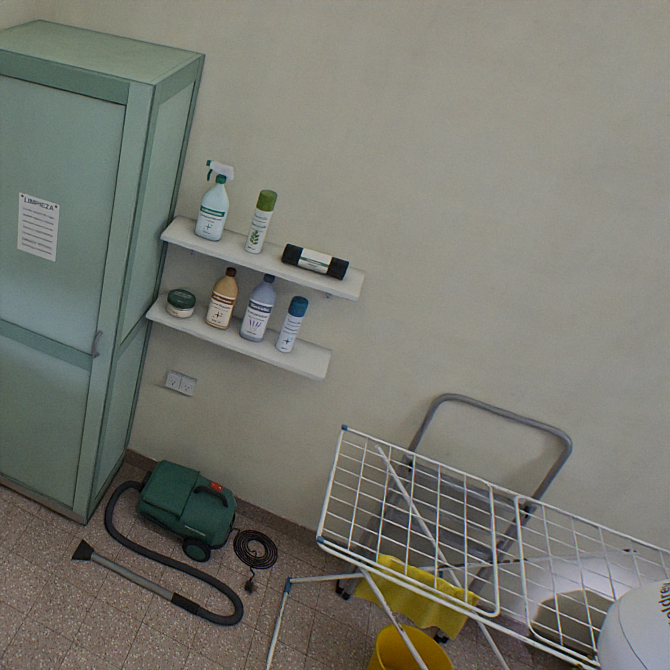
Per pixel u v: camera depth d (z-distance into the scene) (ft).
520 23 5.177
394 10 5.530
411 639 7.464
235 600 8.199
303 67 6.089
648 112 5.077
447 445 7.335
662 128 5.085
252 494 9.155
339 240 6.749
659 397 6.053
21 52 5.861
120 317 6.863
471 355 6.694
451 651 7.999
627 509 6.724
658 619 0.791
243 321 7.366
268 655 7.714
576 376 6.309
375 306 6.921
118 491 9.247
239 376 8.234
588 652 7.805
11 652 7.518
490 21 5.260
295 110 6.314
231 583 8.498
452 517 7.320
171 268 7.907
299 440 8.289
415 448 7.355
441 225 6.206
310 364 7.162
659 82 4.959
